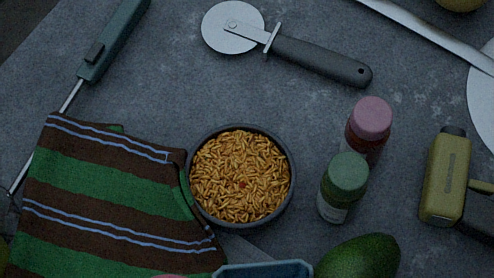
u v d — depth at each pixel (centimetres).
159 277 62.4
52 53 83.5
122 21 82.0
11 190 74.1
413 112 79.4
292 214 74.7
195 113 79.9
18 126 79.6
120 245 71.8
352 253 66.5
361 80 79.0
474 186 72.8
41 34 84.7
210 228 69.2
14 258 69.3
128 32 83.4
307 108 79.8
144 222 73.5
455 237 73.1
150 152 77.0
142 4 83.7
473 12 84.9
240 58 82.7
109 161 75.4
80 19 85.4
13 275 68.7
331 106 79.9
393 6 84.1
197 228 70.9
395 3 85.5
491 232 70.0
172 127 79.2
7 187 76.5
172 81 81.6
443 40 82.2
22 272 69.5
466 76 81.2
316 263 72.4
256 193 70.0
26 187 73.4
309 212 74.7
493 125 78.3
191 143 78.3
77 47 83.8
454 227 72.5
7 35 190.6
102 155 75.7
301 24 84.5
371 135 68.0
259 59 82.6
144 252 71.7
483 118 78.7
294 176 71.0
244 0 86.1
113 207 73.6
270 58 82.6
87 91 81.3
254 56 82.8
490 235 70.0
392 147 77.6
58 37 84.4
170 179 69.4
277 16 85.0
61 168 75.1
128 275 70.7
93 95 81.1
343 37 83.6
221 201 69.8
